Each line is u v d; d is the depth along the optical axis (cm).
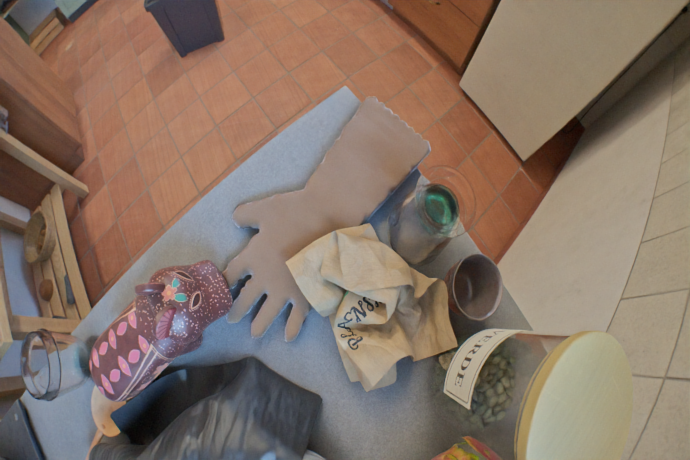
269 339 36.2
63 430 29.7
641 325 27.7
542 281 69.7
